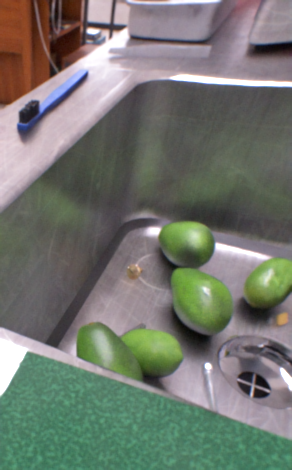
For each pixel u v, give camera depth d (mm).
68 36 2770
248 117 435
